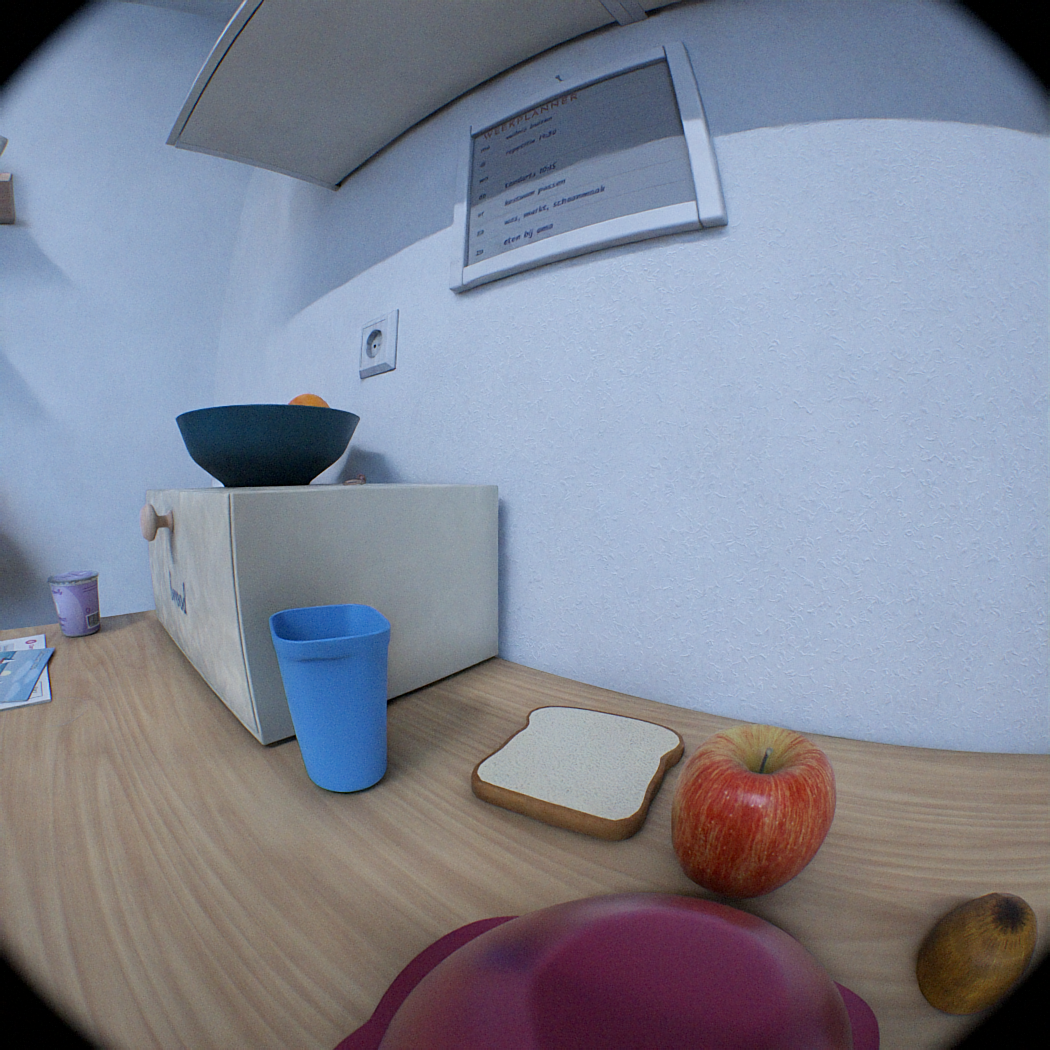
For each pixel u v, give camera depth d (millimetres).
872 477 259
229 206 1009
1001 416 191
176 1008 60
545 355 419
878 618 260
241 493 244
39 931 52
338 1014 85
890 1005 58
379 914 141
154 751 220
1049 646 166
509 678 406
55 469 747
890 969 75
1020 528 187
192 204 912
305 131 479
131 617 470
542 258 395
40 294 618
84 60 375
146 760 208
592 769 242
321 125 474
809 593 292
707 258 316
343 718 216
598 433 392
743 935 72
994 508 201
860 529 267
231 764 231
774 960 62
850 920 110
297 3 228
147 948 81
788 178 260
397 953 121
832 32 183
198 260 981
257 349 873
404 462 554
